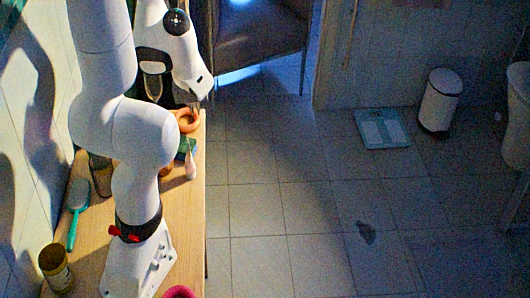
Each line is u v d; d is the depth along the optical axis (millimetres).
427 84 2557
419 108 2779
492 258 2068
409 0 2260
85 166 1330
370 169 2442
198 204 1243
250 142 2567
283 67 3039
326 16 2411
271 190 2336
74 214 1198
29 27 1041
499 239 2144
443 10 2401
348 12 2382
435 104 2508
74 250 1143
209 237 2142
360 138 2599
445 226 2202
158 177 1293
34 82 1072
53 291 1059
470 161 2493
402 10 2393
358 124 2638
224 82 2925
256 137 2594
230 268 2035
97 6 691
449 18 2432
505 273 2026
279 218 2220
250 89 2882
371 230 2181
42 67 1124
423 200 2307
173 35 1034
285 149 2534
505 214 2113
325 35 2455
